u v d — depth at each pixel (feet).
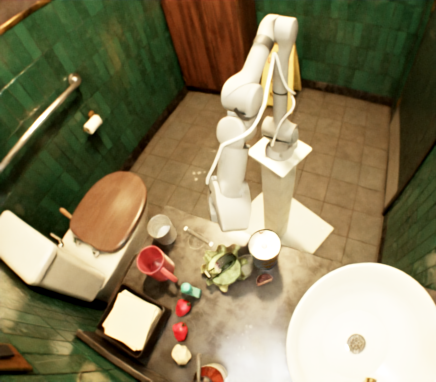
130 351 1.987
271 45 1.645
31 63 3.446
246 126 1.715
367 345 1.817
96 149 5.422
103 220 4.138
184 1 5.340
